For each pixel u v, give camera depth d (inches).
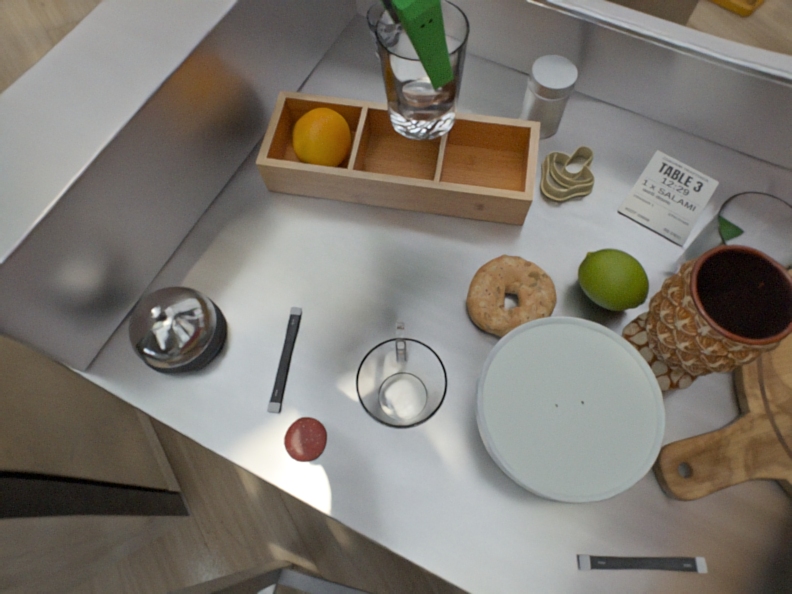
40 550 30.86
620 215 23.56
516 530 18.54
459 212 23.23
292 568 47.65
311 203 23.97
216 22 19.51
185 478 51.12
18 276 16.28
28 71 18.56
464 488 19.10
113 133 17.47
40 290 17.26
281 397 20.30
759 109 22.64
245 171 24.68
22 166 16.97
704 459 18.73
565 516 18.70
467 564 18.13
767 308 16.95
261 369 20.92
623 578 17.89
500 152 24.65
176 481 46.25
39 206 16.36
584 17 22.49
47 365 35.54
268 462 19.52
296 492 19.10
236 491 50.62
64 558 34.66
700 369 17.34
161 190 20.59
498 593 17.76
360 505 18.91
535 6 23.46
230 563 48.14
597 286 20.24
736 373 20.44
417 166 24.39
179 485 50.87
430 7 14.03
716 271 17.80
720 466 18.62
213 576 47.71
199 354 20.21
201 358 20.64
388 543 18.41
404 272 22.55
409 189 22.24
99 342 20.96
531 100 23.58
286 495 50.44
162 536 49.06
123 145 17.92
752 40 73.34
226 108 22.09
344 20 27.80
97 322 20.38
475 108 26.05
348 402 20.36
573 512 18.75
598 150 24.98
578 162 24.72
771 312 16.73
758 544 18.28
